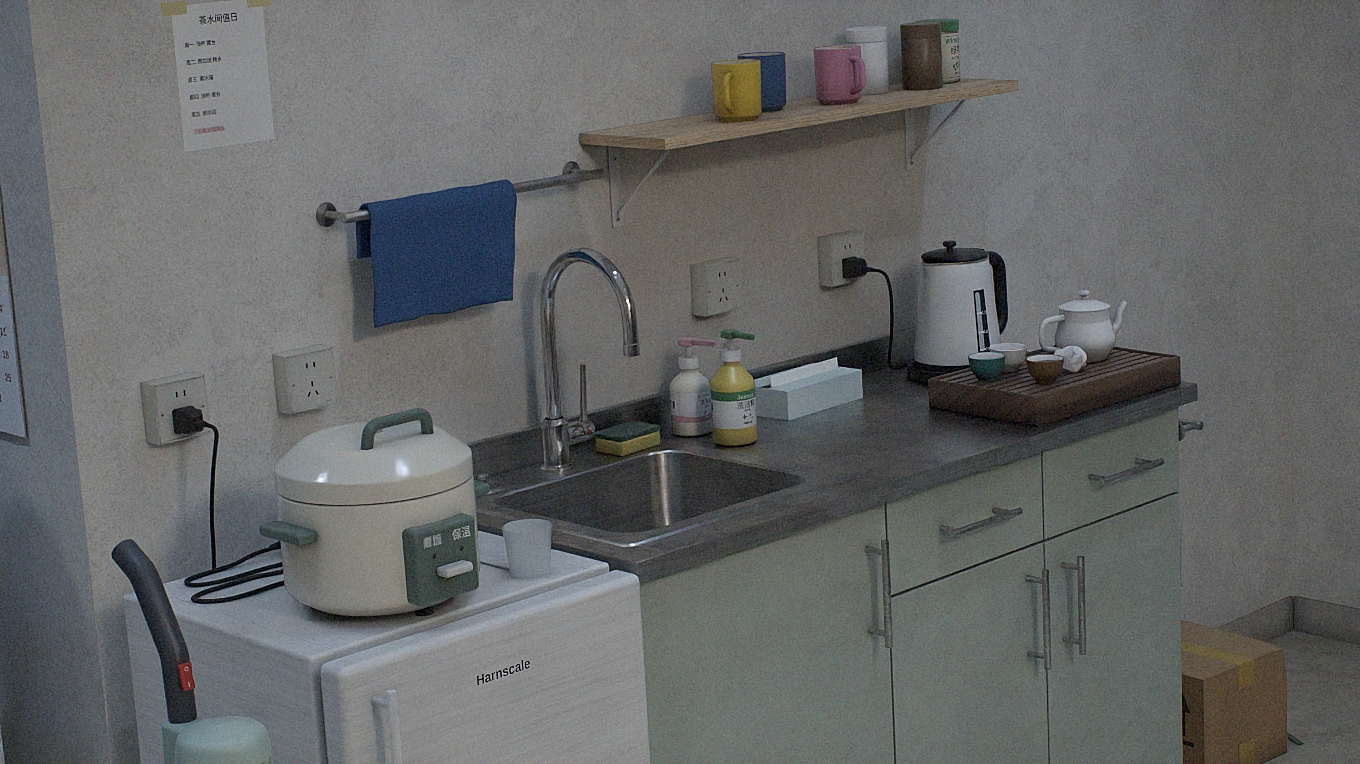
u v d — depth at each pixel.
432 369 3.799
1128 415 4.124
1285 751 4.856
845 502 3.660
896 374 4.454
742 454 3.922
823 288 4.386
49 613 3.534
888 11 4.419
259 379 3.581
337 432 3.232
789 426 4.107
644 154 4.051
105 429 3.415
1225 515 5.353
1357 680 5.240
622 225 4.031
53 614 3.526
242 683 3.179
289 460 3.178
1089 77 4.843
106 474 3.424
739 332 3.963
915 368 4.424
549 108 3.900
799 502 3.637
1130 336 5.037
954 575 3.913
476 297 3.747
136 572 2.604
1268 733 4.812
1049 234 4.814
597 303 4.018
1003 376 4.174
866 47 4.253
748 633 3.600
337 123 3.623
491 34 3.802
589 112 3.958
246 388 3.567
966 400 4.116
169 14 3.407
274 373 3.594
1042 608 4.081
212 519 3.442
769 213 4.270
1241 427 5.356
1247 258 5.296
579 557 3.418
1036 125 4.747
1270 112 5.291
